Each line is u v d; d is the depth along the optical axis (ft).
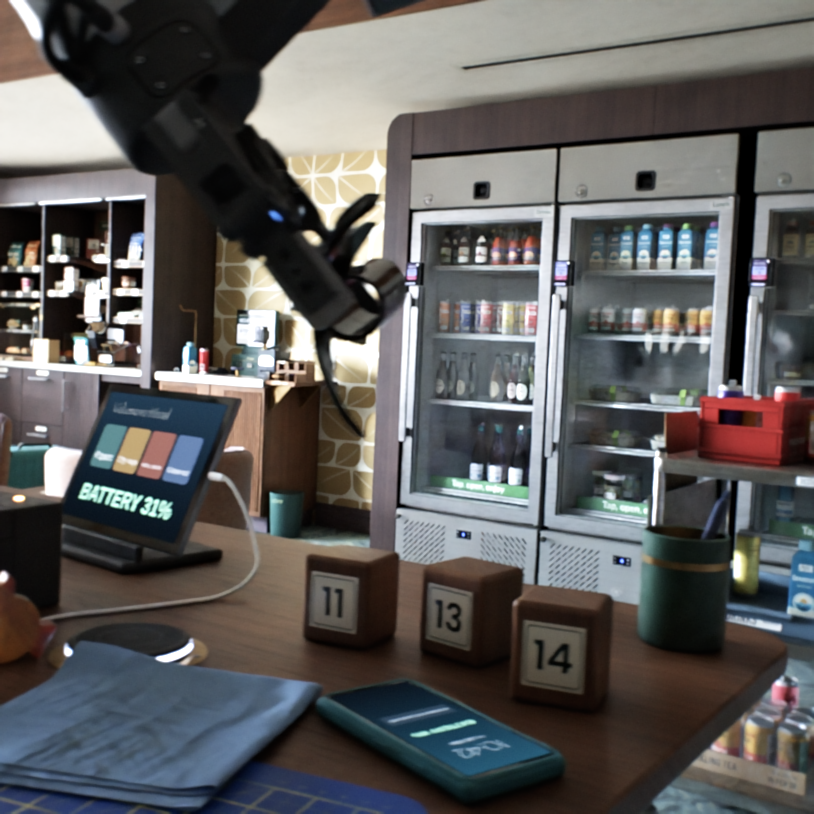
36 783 1.805
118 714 2.135
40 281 25.712
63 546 3.686
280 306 21.475
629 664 2.690
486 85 14.726
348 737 2.107
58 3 1.298
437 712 2.140
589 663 2.297
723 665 2.722
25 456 17.096
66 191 22.524
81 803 1.751
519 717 2.265
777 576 8.226
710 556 2.799
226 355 22.390
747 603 7.880
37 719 2.097
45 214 23.499
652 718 2.299
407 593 3.344
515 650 2.360
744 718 7.527
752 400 7.468
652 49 12.676
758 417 8.044
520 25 11.964
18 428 23.856
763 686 2.701
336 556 2.742
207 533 4.217
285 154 20.899
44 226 23.498
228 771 1.824
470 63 13.600
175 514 3.476
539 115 14.662
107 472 3.829
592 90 14.749
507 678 2.528
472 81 14.542
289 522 19.349
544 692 2.337
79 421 22.624
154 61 1.431
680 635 2.811
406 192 15.983
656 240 14.512
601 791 1.905
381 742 2.006
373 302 1.637
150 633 2.632
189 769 1.864
